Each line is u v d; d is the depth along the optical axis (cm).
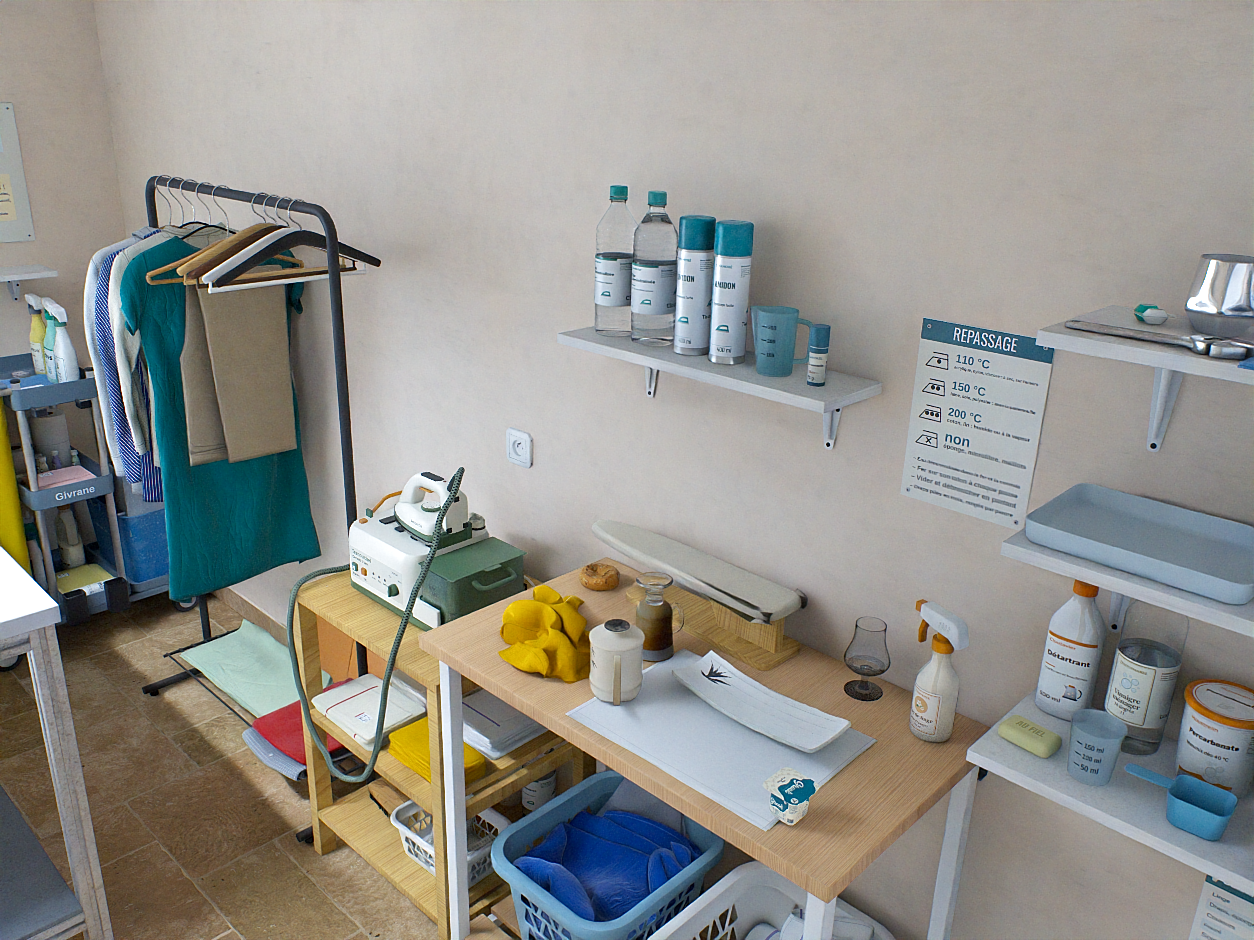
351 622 222.8
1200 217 130.8
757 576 191.4
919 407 164.6
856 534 179.1
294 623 238.9
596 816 224.6
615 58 191.8
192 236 270.6
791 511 187.9
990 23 143.3
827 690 176.7
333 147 264.1
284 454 298.7
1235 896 147.7
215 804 277.6
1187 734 137.1
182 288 262.5
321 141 267.3
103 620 368.9
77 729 307.6
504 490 247.4
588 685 176.2
